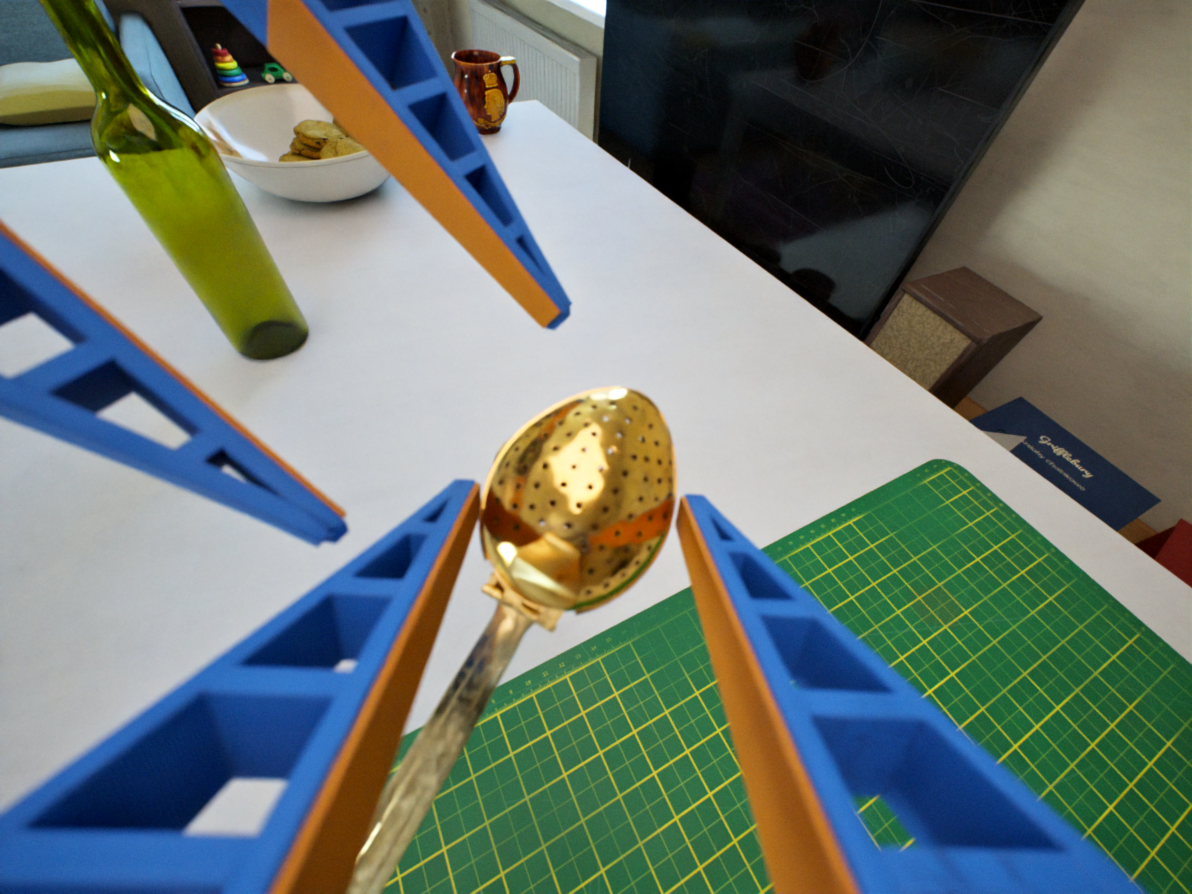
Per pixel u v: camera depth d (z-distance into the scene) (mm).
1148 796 309
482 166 100
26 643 323
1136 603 395
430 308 568
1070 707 339
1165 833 298
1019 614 379
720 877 271
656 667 337
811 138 823
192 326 522
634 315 585
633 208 752
